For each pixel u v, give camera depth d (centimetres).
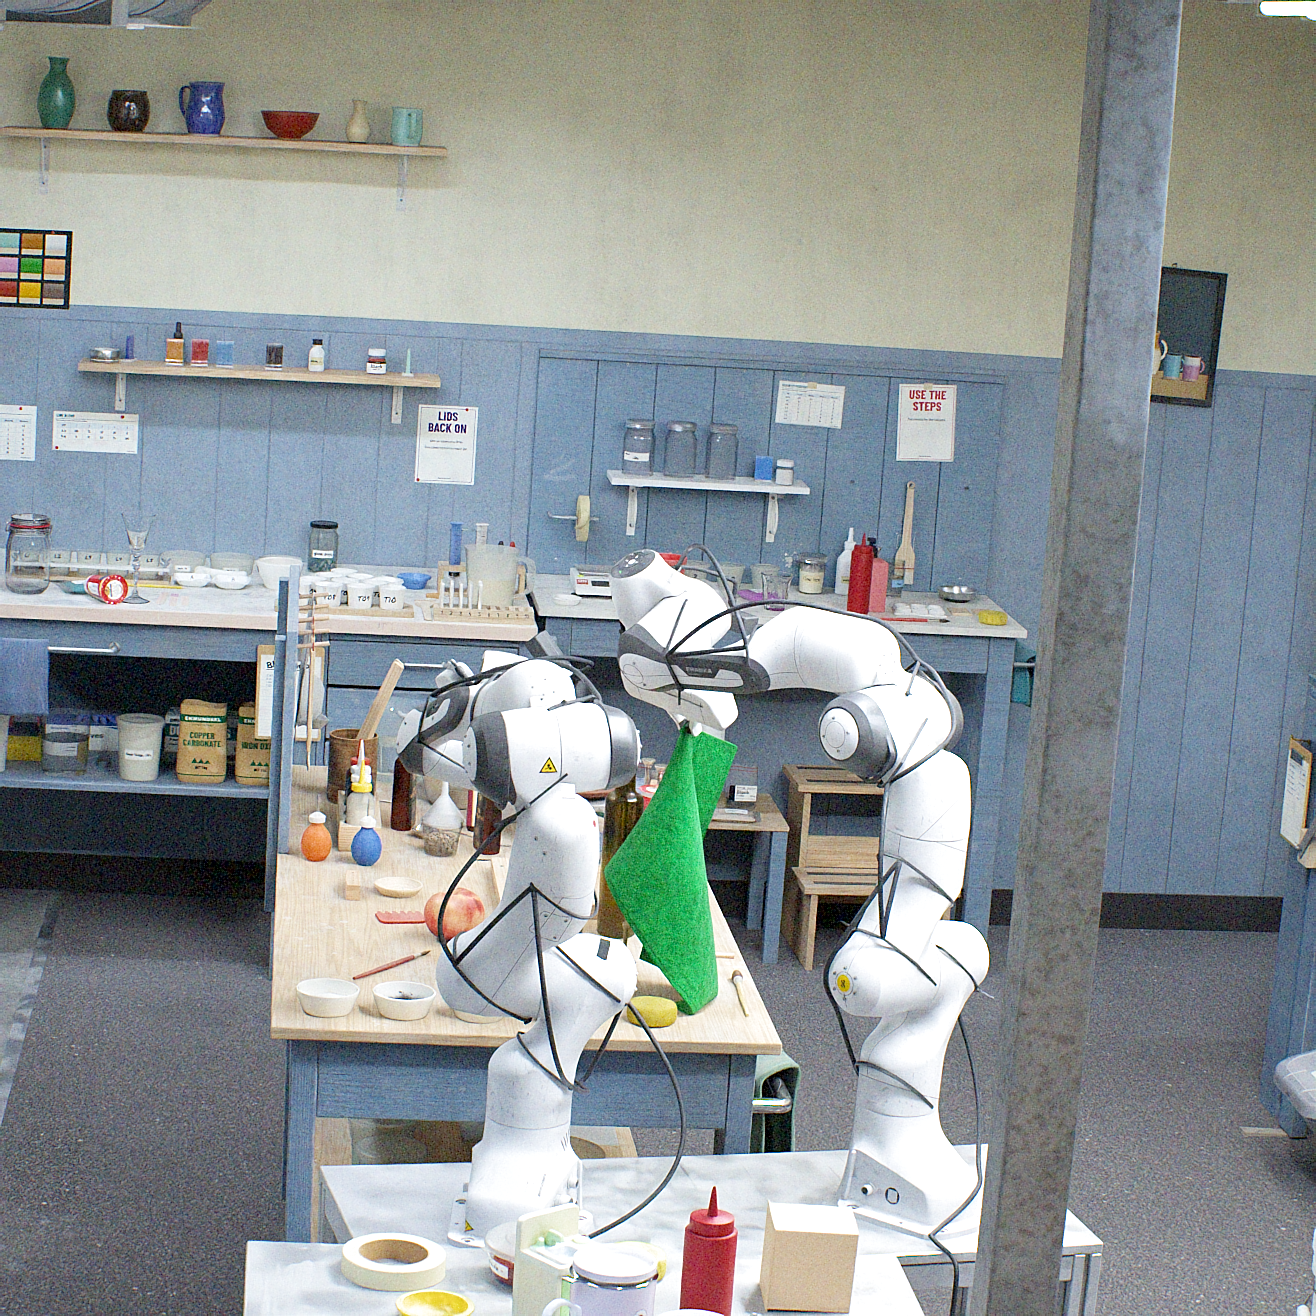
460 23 770.0
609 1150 549.7
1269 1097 690.5
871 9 780.7
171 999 719.2
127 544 786.3
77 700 792.6
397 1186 412.6
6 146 763.1
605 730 383.5
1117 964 801.4
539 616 789.2
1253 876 838.0
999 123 790.1
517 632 725.6
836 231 790.9
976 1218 412.5
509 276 783.9
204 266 774.8
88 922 775.0
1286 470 816.7
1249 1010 767.6
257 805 803.3
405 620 723.4
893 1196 411.4
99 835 800.2
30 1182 597.7
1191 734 828.0
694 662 424.7
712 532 800.8
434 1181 415.5
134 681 793.4
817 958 790.1
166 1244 572.8
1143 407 159.3
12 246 768.1
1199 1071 717.3
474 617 725.9
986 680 770.0
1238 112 796.4
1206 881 836.7
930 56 784.7
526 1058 397.4
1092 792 163.1
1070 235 797.8
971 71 786.6
